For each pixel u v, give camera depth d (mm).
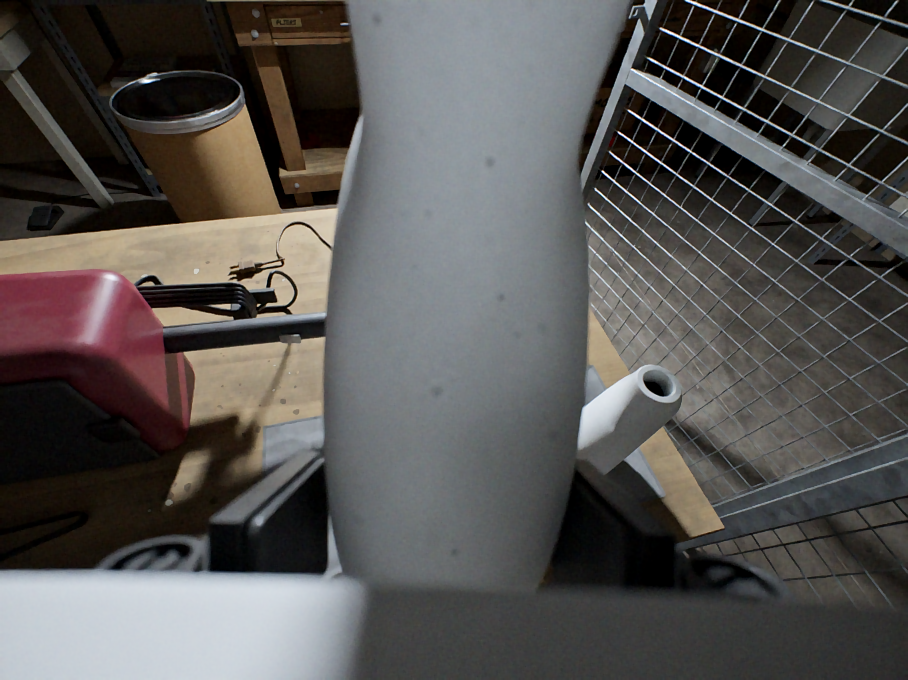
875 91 1584
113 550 433
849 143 2115
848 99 1635
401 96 50
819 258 1953
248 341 483
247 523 60
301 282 689
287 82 2032
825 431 1422
